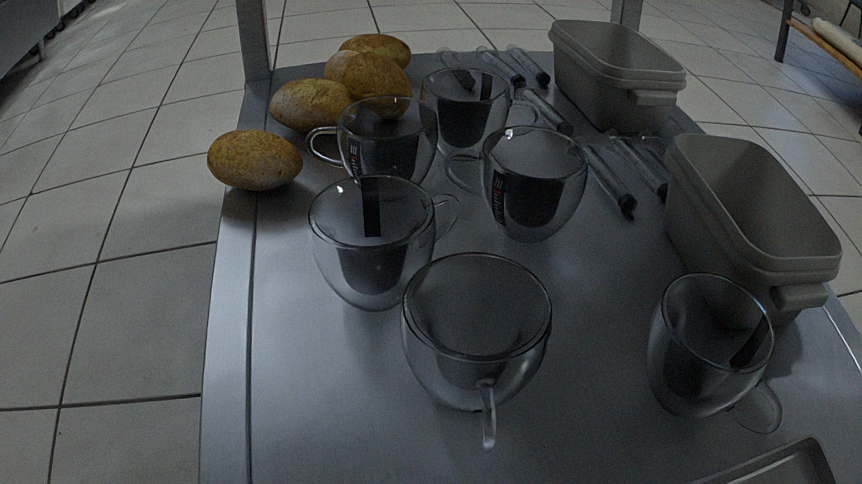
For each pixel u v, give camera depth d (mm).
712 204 419
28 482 570
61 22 2081
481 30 1566
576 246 518
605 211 556
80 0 2196
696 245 466
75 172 1071
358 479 361
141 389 688
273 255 507
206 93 1288
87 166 1083
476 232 529
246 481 357
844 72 1937
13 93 1563
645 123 658
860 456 347
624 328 451
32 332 750
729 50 1701
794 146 1203
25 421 635
